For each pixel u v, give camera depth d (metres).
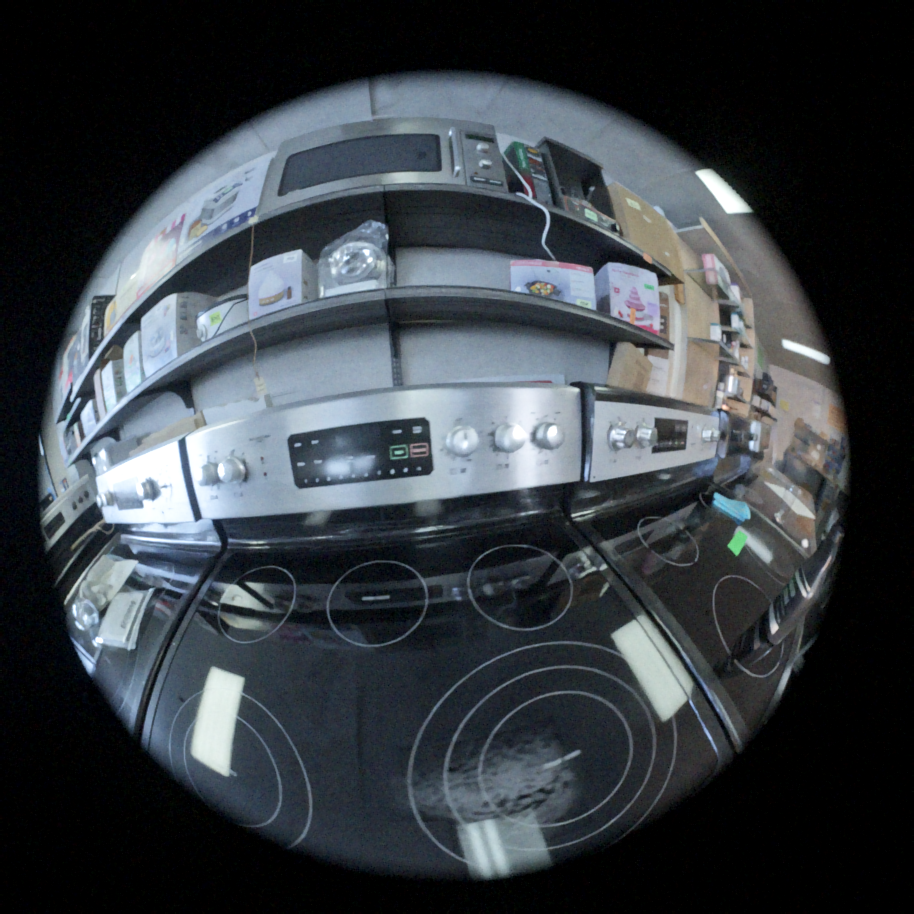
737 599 0.144
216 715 0.081
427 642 0.233
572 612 0.248
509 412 0.341
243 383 0.801
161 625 0.143
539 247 0.628
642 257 0.420
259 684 0.146
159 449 0.238
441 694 0.174
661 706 0.093
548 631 0.231
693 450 0.424
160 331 0.291
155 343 0.300
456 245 0.680
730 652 0.086
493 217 0.459
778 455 1.586
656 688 0.116
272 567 0.329
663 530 0.351
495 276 0.791
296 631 0.229
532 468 0.366
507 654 0.212
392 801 0.060
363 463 0.325
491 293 0.486
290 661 0.188
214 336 0.376
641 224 0.338
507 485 0.365
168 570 0.253
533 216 0.418
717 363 0.972
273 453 0.301
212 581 0.269
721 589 0.180
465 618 0.263
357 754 0.104
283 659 0.188
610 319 0.542
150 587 0.192
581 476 0.388
